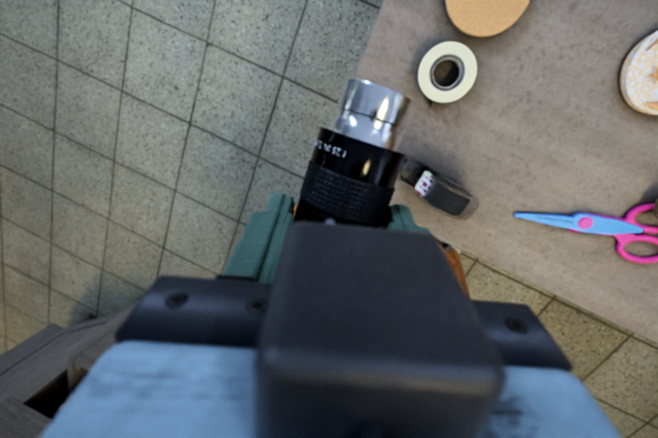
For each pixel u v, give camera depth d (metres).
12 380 1.256
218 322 0.068
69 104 1.341
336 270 0.053
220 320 0.069
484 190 0.370
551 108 0.329
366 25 1.009
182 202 1.385
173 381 0.055
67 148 1.420
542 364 0.068
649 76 0.294
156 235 1.478
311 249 0.057
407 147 0.372
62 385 1.250
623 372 1.214
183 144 1.290
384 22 0.335
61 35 1.244
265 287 0.079
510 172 0.358
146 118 1.286
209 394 0.054
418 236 0.066
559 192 0.354
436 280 0.053
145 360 0.058
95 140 1.374
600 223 0.349
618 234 0.350
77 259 1.644
